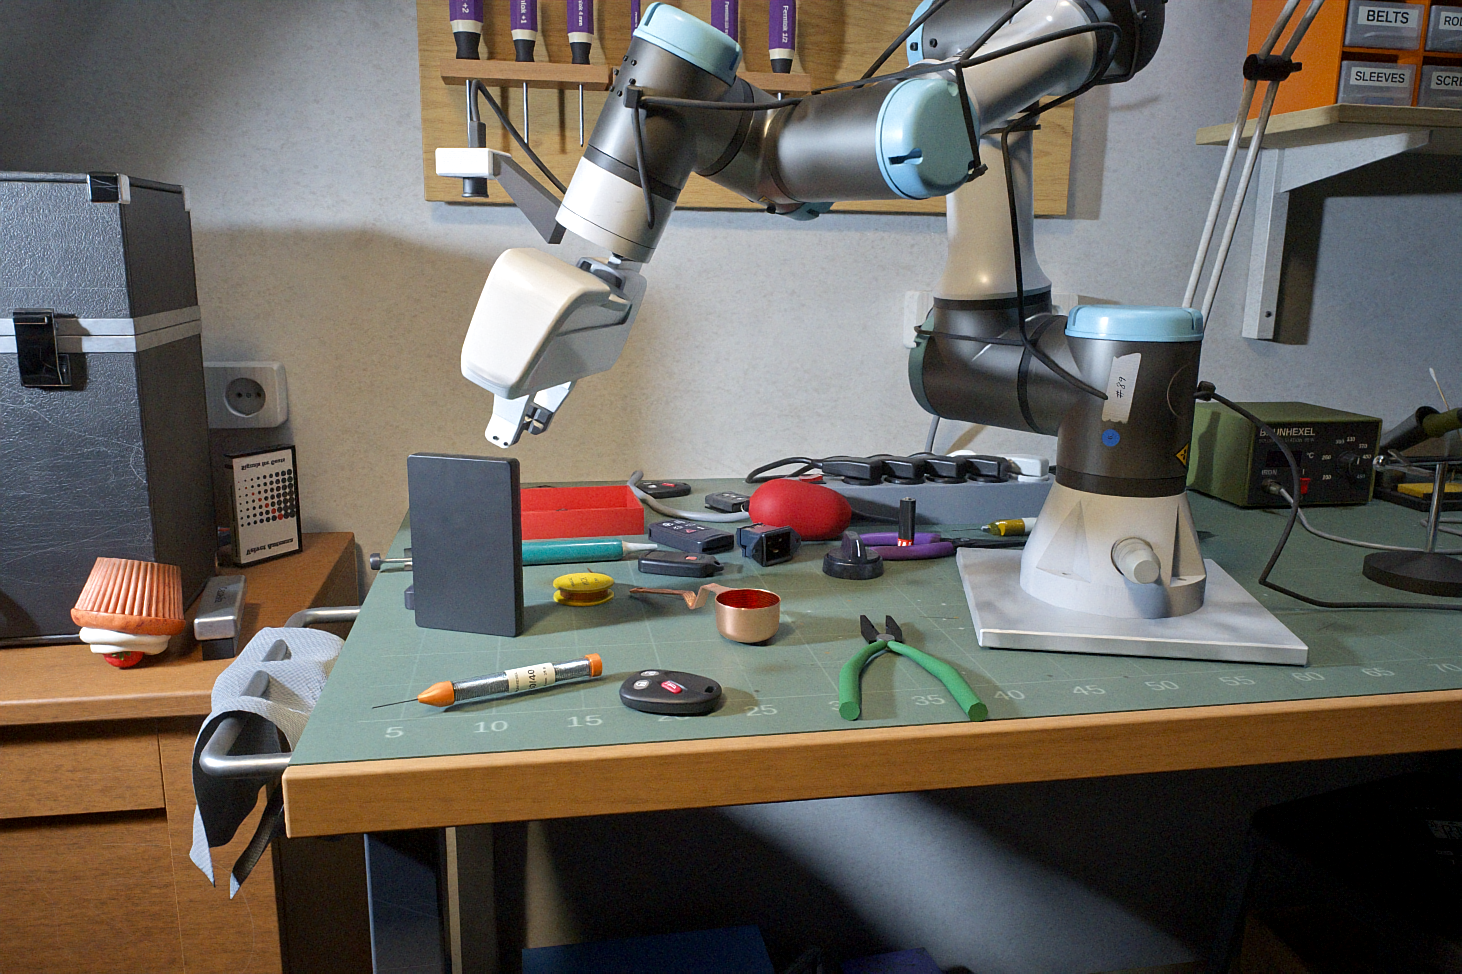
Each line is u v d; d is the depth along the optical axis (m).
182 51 1.075
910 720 0.608
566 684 0.651
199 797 0.651
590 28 1.074
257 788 0.769
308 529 1.196
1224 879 1.520
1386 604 0.805
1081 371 0.746
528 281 0.591
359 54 1.104
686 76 0.615
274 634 0.756
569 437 1.225
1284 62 0.949
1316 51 1.093
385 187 1.135
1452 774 1.472
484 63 1.044
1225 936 1.026
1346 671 0.689
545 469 1.228
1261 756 0.635
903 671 0.679
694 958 1.265
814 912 1.413
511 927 1.341
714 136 0.641
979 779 0.604
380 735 0.579
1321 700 0.644
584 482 1.212
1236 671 0.687
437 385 1.187
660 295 1.209
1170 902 1.512
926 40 0.786
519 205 0.664
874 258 1.244
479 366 0.596
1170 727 0.620
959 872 1.440
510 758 0.556
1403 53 1.076
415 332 1.172
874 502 1.033
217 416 1.118
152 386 0.837
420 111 1.126
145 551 0.831
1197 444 1.199
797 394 1.262
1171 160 1.282
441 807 0.552
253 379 1.116
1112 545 0.740
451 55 1.092
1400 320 1.381
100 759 0.765
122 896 0.797
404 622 0.753
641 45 0.619
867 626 0.739
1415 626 0.776
